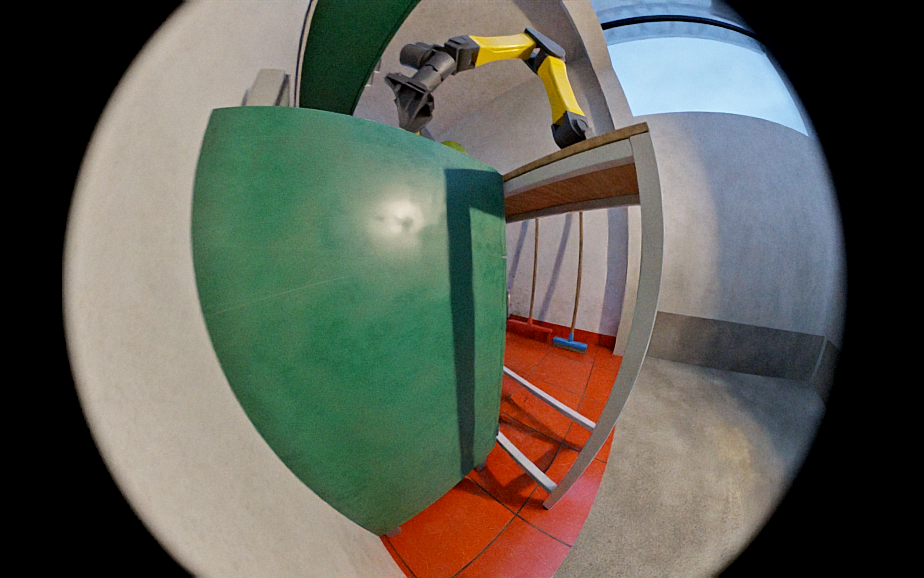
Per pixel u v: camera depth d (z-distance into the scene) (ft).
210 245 0.230
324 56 0.775
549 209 1.739
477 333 1.009
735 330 1.116
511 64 2.915
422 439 0.803
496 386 1.262
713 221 1.404
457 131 6.000
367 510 0.551
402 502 0.725
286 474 0.308
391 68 2.936
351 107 1.703
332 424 0.490
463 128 5.747
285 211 0.369
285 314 0.399
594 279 3.694
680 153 1.562
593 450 0.653
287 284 0.399
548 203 1.601
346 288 0.525
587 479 1.057
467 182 0.834
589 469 1.163
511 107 4.150
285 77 0.274
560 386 2.675
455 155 0.761
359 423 0.565
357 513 0.506
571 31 1.395
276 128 0.283
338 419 0.508
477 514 0.962
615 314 3.380
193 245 0.191
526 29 0.584
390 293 0.634
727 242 1.219
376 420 0.618
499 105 4.409
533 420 2.090
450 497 1.159
